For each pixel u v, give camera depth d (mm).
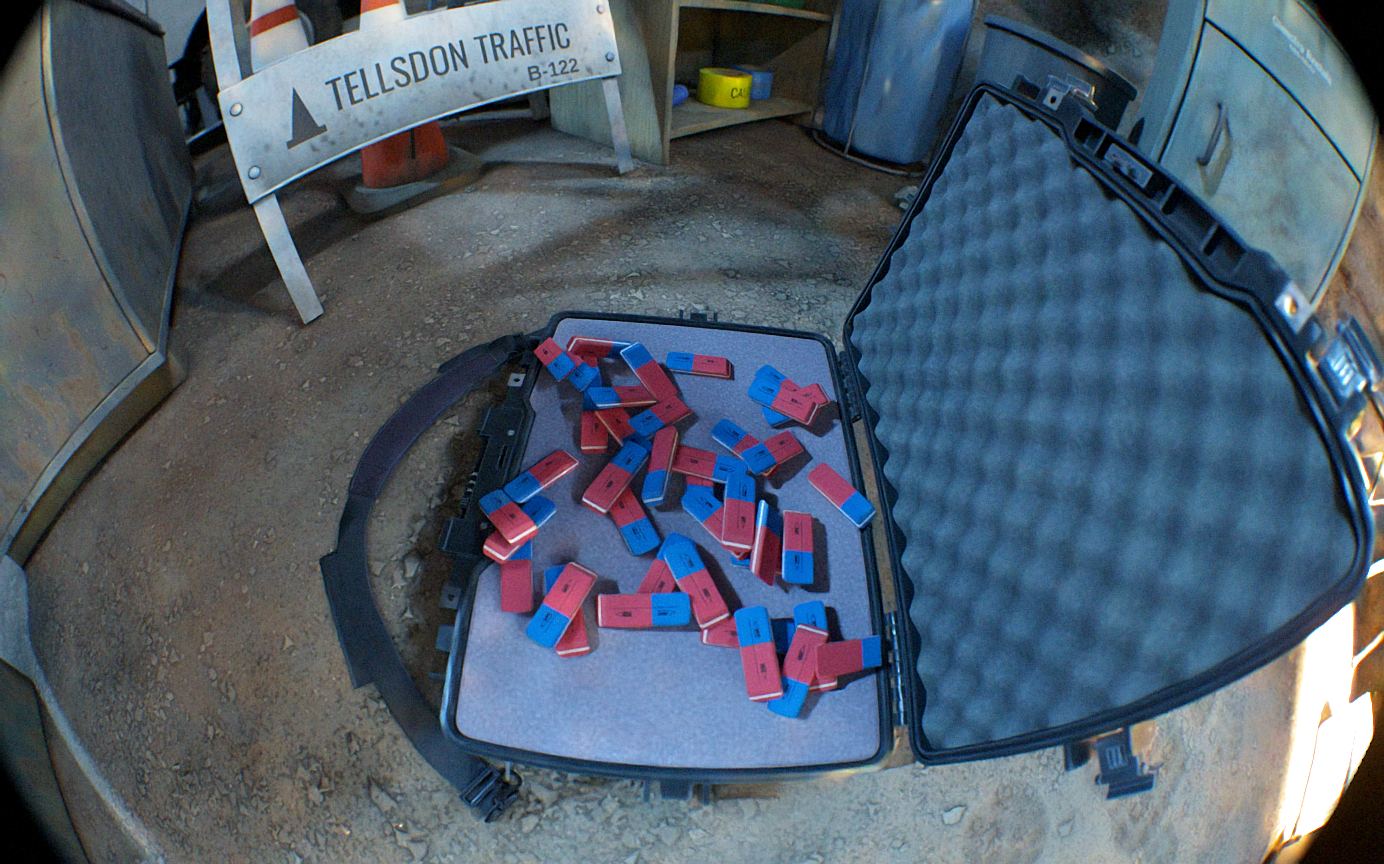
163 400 404
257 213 387
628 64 719
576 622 267
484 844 212
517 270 585
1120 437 146
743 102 931
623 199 728
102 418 265
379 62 406
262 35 565
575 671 255
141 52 257
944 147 294
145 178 346
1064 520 173
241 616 274
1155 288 132
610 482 321
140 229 316
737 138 981
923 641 258
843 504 329
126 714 161
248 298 543
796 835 232
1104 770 107
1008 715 168
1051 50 487
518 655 257
